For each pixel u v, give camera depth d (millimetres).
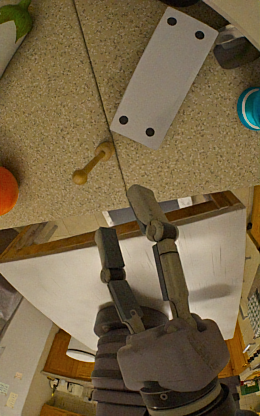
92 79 177
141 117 139
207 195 335
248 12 57
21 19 110
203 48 104
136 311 104
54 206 272
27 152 229
